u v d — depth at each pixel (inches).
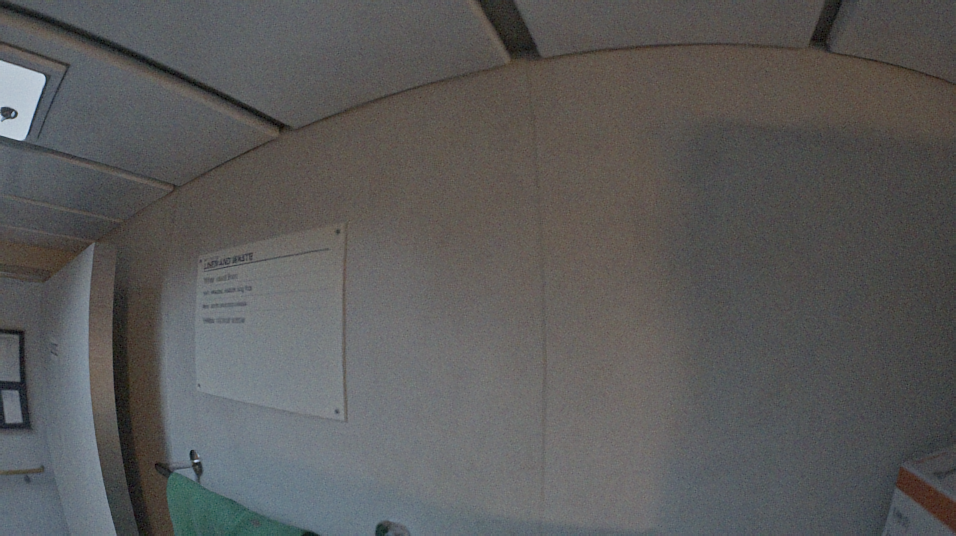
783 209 9.97
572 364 12.39
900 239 7.80
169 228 23.17
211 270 19.95
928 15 3.40
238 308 18.58
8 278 25.25
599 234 12.38
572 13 10.65
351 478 15.26
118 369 26.54
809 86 9.38
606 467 11.63
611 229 12.24
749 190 10.48
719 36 10.27
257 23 10.04
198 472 19.70
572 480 12.00
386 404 14.83
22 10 4.04
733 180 10.71
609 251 12.22
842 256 8.97
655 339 11.46
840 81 8.72
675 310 11.28
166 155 17.97
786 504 8.97
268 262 17.86
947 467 4.24
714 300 10.81
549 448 12.41
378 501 14.69
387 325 15.07
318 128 17.62
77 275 18.66
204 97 13.94
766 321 10.06
